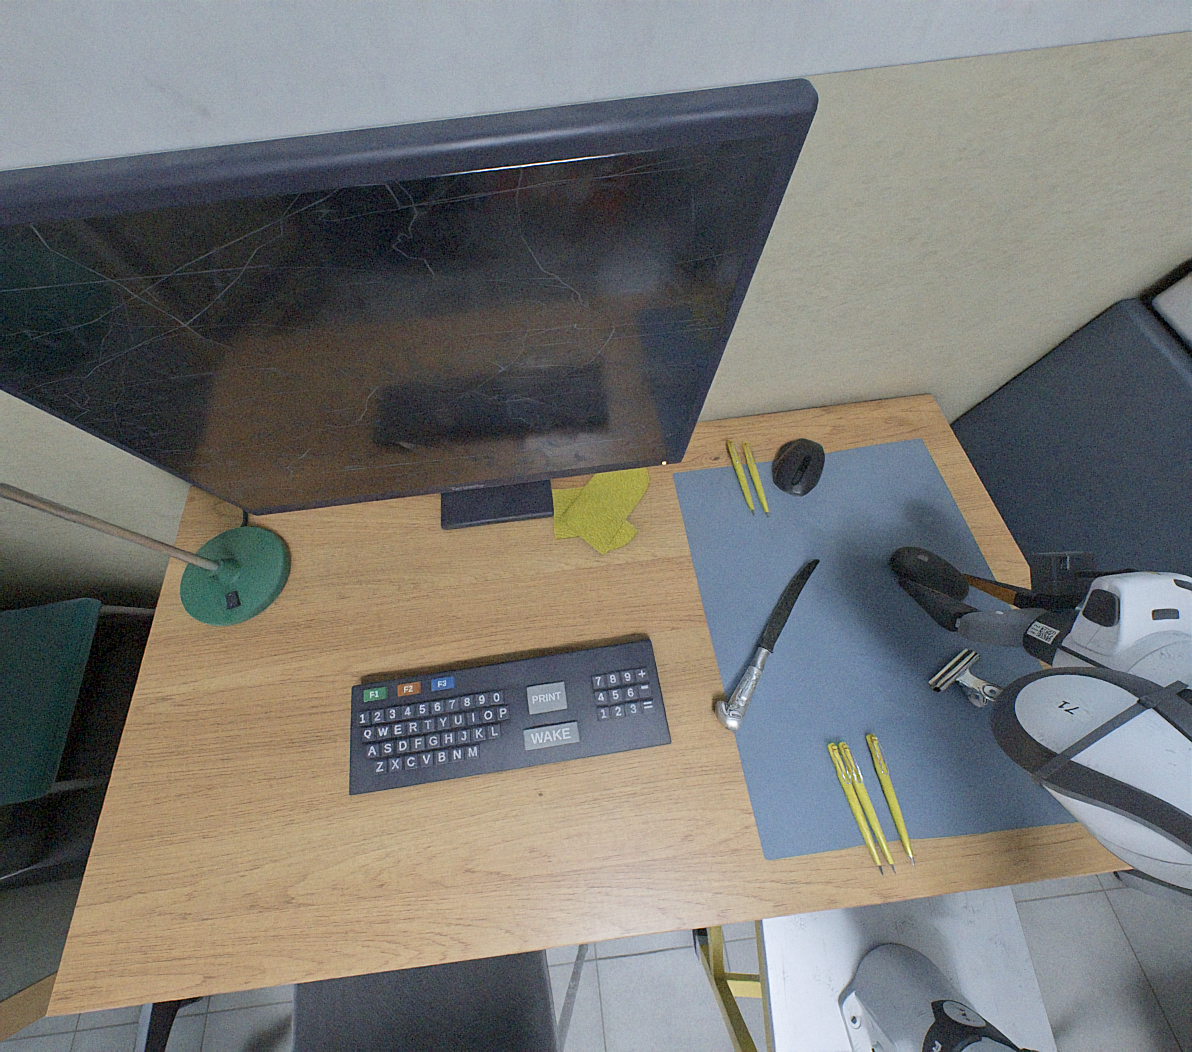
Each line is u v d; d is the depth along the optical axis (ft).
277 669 1.806
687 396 1.165
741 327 1.641
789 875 1.466
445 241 0.695
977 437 2.416
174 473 1.212
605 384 1.077
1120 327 1.749
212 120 0.906
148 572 3.255
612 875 1.486
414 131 0.581
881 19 0.886
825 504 1.999
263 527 2.072
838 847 1.489
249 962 1.433
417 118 0.944
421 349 0.899
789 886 1.454
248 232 0.647
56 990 1.424
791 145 0.628
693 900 1.450
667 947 3.248
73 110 0.867
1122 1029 2.981
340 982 2.101
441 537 2.014
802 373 1.953
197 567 1.935
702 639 1.784
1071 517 2.009
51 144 0.911
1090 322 1.849
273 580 1.904
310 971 1.417
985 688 1.585
